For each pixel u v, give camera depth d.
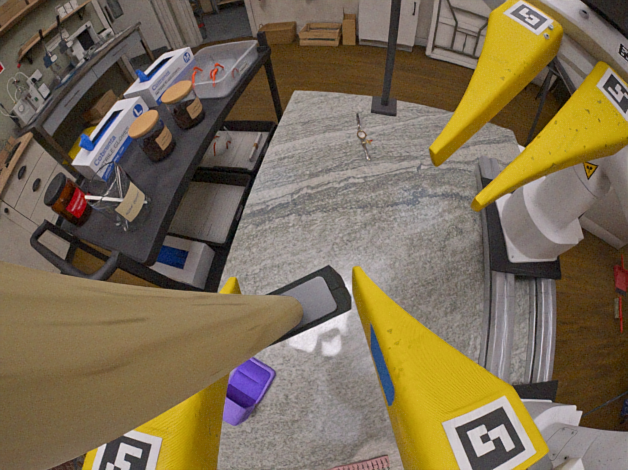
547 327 0.278
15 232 0.767
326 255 0.405
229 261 0.412
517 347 0.309
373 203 0.437
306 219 0.433
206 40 2.611
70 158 1.148
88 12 0.944
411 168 0.463
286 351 0.348
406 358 0.058
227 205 0.795
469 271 0.373
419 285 0.373
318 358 0.341
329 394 0.317
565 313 0.955
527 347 0.305
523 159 0.061
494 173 0.404
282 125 0.534
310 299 0.085
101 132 0.471
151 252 0.350
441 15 1.569
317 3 1.928
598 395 0.645
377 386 0.317
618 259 0.996
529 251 0.306
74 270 0.262
